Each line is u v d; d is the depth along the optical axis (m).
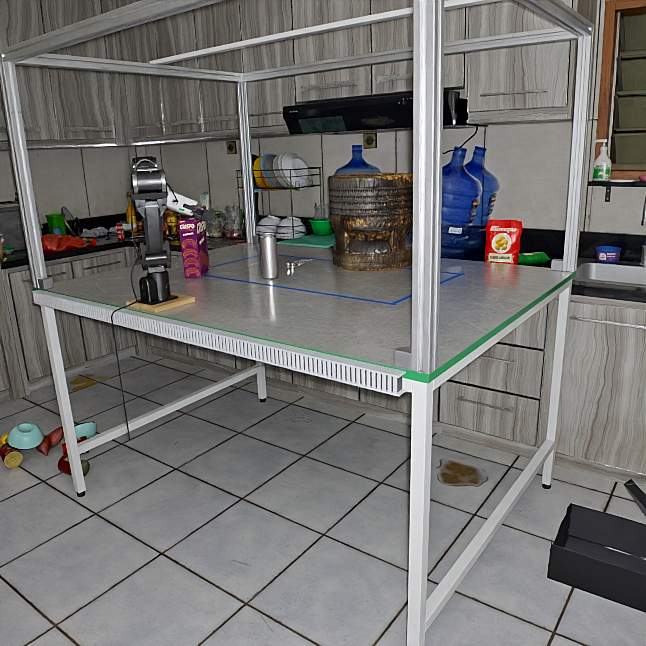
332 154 3.331
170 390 3.310
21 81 3.256
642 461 2.121
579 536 1.915
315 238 3.141
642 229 2.464
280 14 2.891
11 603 1.711
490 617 1.609
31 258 2.002
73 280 2.125
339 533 2.009
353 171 3.275
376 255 2.066
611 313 2.062
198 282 2.005
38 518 2.138
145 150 4.332
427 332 1.089
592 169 2.525
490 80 2.359
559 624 1.569
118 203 4.302
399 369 1.150
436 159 1.017
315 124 2.819
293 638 1.566
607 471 2.251
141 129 3.760
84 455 2.602
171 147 4.140
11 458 2.488
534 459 2.027
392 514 2.104
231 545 1.964
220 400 3.152
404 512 2.113
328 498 2.219
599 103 2.432
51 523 2.106
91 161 4.069
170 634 1.590
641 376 2.051
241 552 1.927
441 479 2.316
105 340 3.685
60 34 1.575
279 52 2.955
